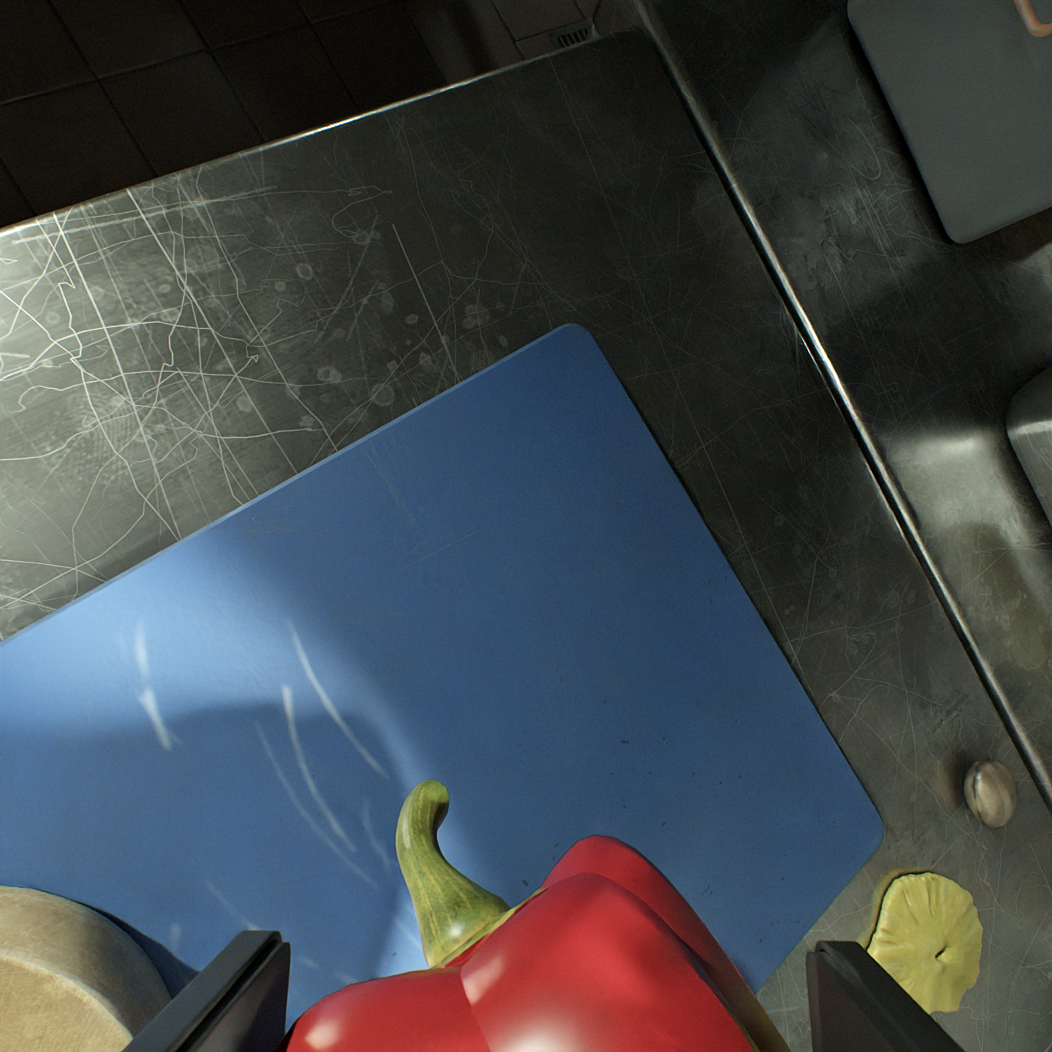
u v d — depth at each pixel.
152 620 0.187
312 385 0.227
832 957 0.078
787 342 0.304
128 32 1.004
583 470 0.241
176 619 0.190
